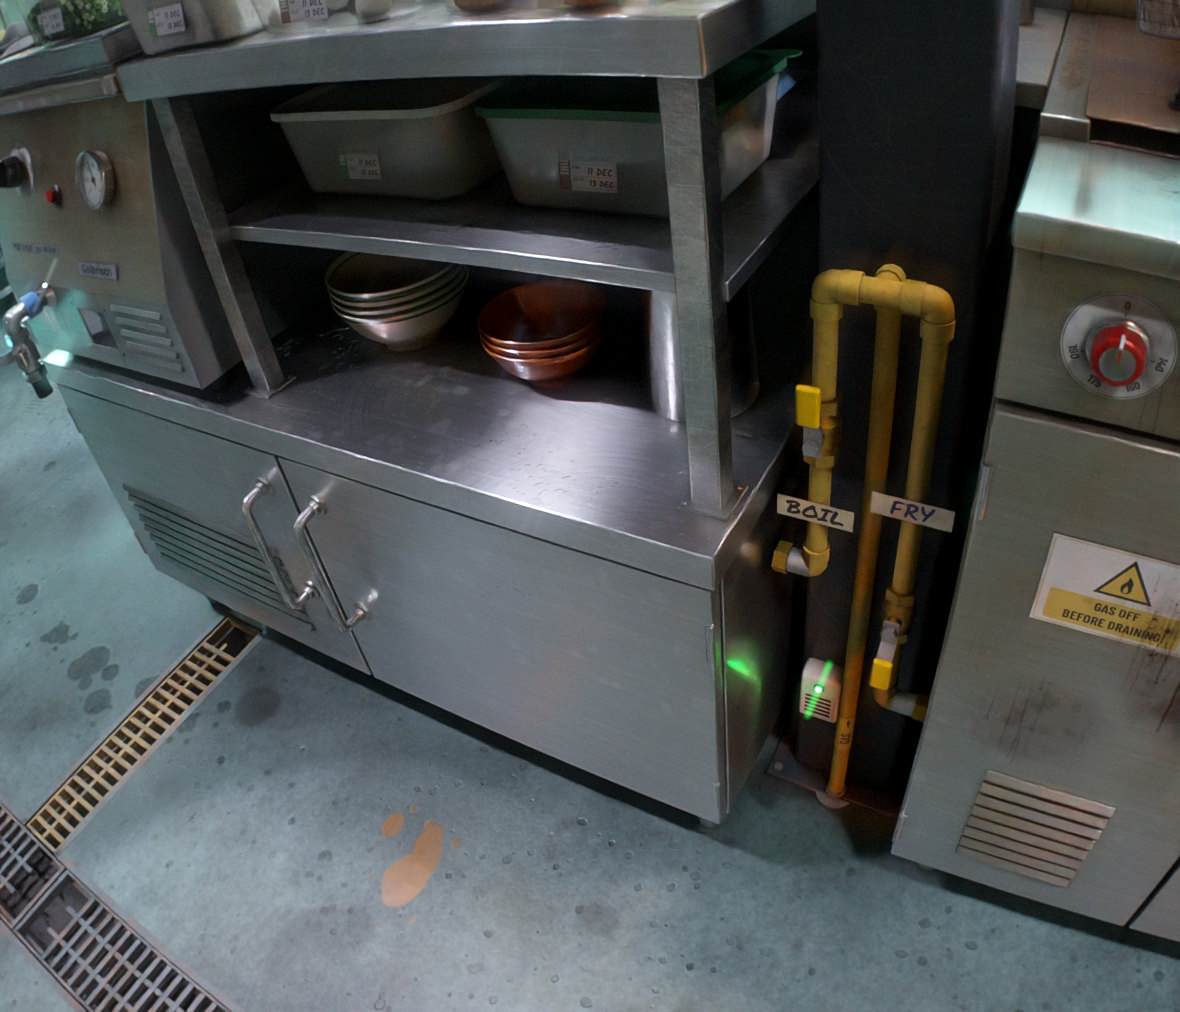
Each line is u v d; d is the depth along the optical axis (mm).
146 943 1073
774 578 941
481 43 571
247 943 1070
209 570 1346
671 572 767
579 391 946
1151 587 579
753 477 803
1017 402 572
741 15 537
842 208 681
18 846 1301
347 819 1214
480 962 1032
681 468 825
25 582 1712
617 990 986
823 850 1096
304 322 1165
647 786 1047
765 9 569
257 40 683
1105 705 668
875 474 792
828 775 1173
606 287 1125
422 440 912
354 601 1135
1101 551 585
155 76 751
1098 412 532
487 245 758
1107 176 499
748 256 682
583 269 713
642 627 845
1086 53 697
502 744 1291
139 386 1098
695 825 1151
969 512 1541
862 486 846
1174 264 432
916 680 1000
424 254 791
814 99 1001
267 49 665
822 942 999
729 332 817
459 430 918
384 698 1382
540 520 815
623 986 990
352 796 1244
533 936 1053
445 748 1296
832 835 1110
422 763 1279
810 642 1026
